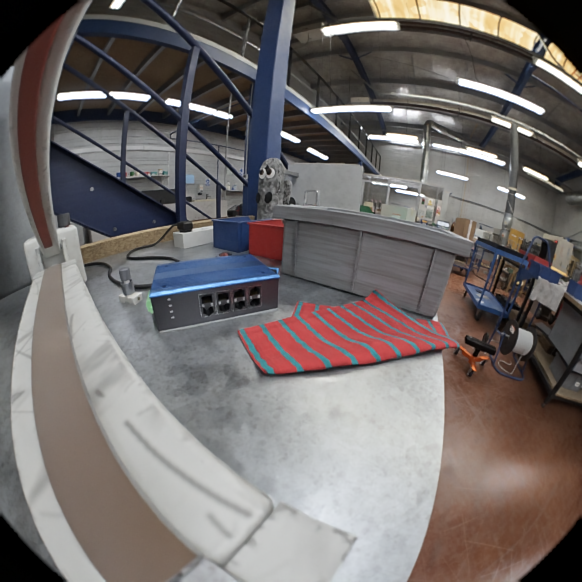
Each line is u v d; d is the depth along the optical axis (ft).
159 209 2.759
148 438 0.166
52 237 0.520
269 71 2.209
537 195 17.093
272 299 0.823
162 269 0.775
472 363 3.982
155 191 6.305
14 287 0.721
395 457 0.325
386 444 0.356
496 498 1.253
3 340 0.337
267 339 0.667
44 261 0.622
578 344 1.800
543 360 3.308
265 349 0.621
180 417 0.383
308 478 0.297
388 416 0.422
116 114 6.608
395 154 29.530
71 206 1.572
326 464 0.323
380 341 0.628
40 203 0.297
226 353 0.596
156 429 0.178
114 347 0.282
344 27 5.811
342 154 20.333
